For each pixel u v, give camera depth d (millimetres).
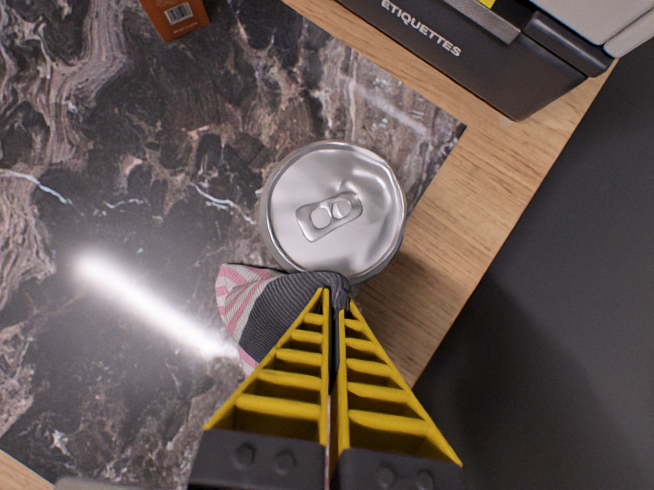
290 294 173
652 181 332
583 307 316
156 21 273
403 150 300
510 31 222
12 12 294
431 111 303
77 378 280
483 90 287
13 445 275
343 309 144
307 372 125
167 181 291
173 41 298
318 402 114
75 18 295
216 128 295
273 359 121
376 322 294
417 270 298
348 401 117
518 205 304
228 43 299
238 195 293
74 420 278
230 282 274
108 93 293
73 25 295
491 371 374
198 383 283
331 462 108
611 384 251
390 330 294
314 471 91
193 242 289
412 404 114
